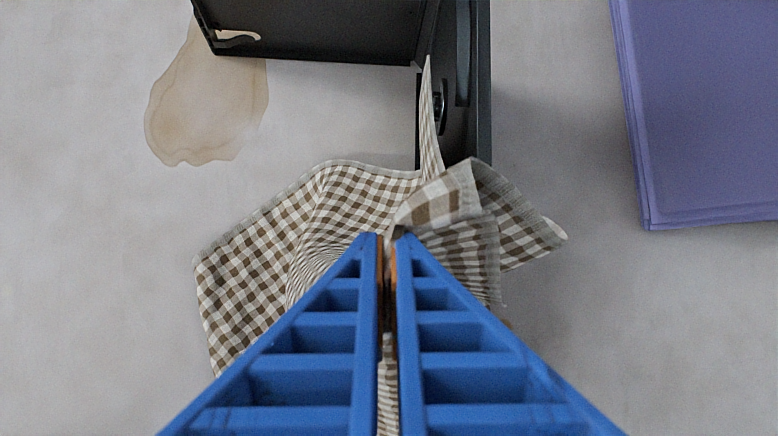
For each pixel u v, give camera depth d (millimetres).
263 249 357
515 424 77
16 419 329
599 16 410
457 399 91
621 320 364
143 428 332
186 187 363
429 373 88
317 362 88
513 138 385
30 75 372
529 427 77
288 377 88
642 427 351
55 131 365
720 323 368
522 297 363
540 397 86
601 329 362
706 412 356
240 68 383
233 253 351
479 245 167
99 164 363
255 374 87
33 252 349
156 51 381
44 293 344
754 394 360
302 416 78
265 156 371
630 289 369
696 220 355
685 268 375
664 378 359
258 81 382
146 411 334
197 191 363
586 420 77
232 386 85
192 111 374
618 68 399
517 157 383
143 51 381
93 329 342
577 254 372
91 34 381
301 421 77
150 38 383
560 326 361
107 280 348
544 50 401
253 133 374
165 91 376
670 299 370
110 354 339
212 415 78
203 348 344
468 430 77
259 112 377
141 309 346
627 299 368
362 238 126
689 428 353
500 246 176
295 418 78
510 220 163
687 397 357
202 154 369
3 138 362
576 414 78
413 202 125
